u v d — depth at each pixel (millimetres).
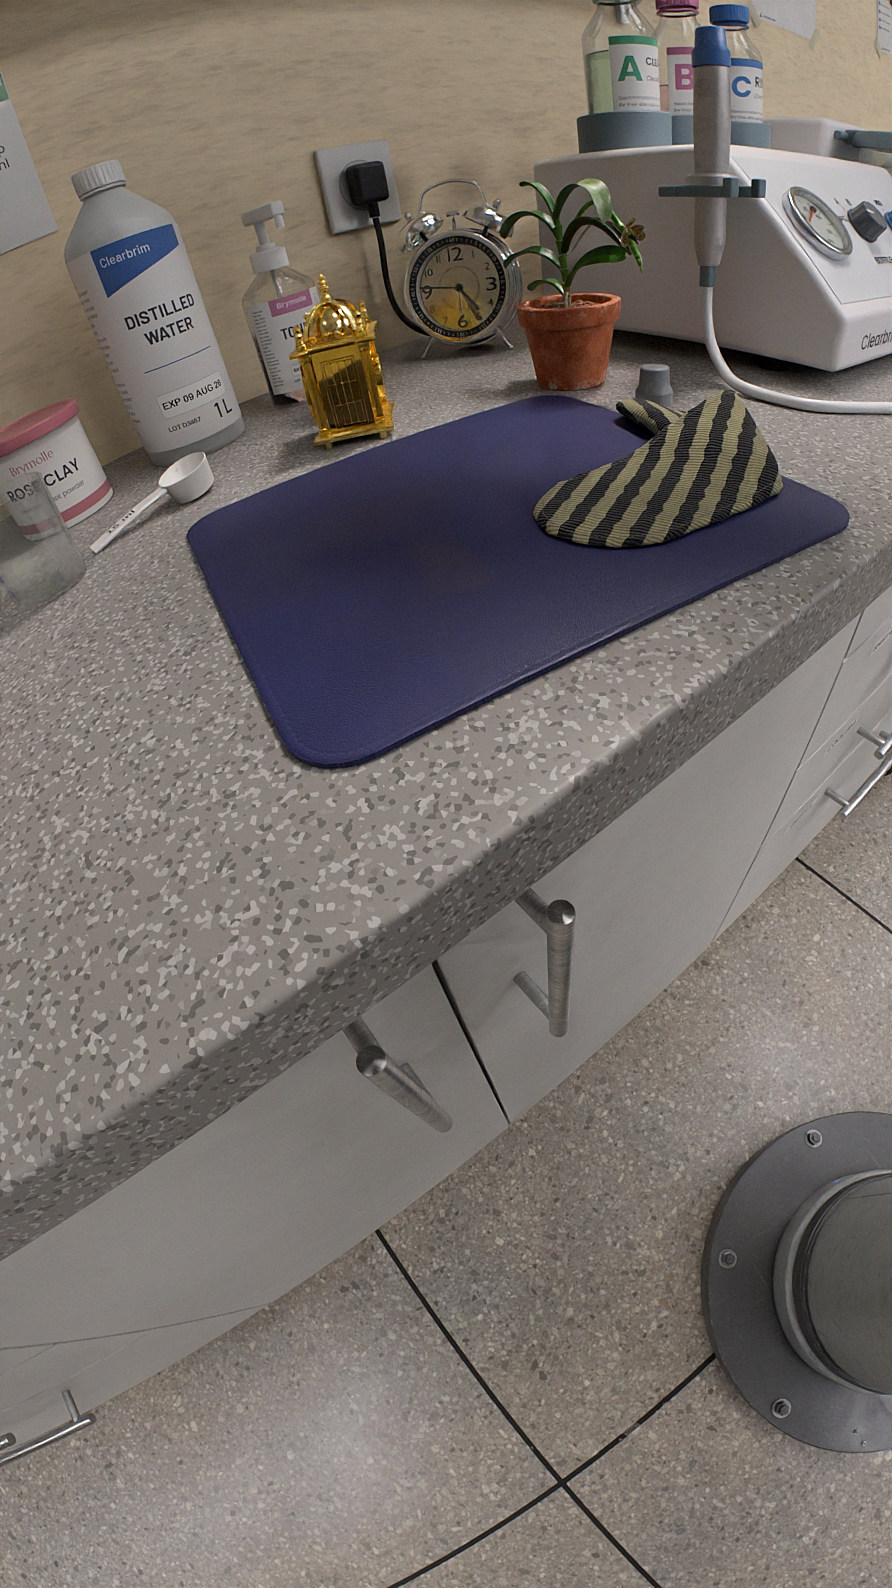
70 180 332
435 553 258
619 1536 488
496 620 219
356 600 244
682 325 410
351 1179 444
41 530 385
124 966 155
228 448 432
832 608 223
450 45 396
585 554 240
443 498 294
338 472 343
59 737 227
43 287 377
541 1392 631
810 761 552
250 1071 155
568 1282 720
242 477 379
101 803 197
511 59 430
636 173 345
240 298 479
